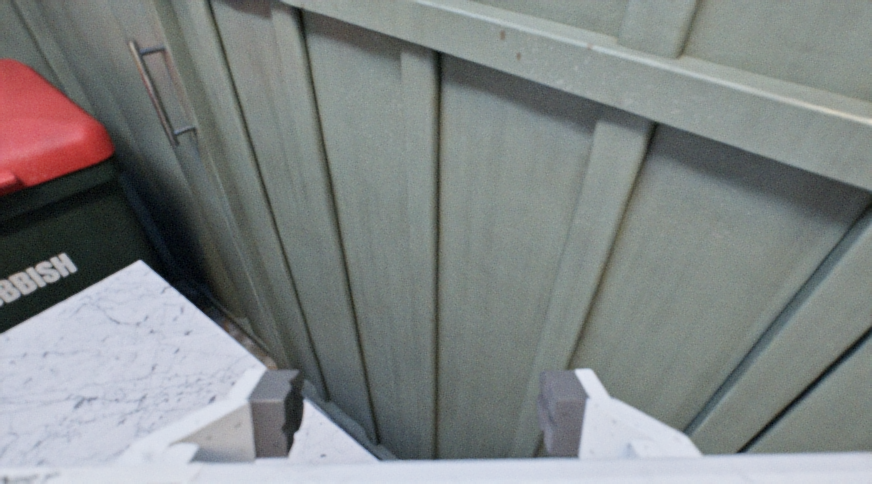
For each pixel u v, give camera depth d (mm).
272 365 1419
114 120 1133
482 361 615
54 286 848
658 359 415
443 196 484
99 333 448
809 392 313
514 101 366
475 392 676
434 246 526
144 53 641
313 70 508
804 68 240
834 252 273
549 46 295
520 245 450
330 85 504
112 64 920
